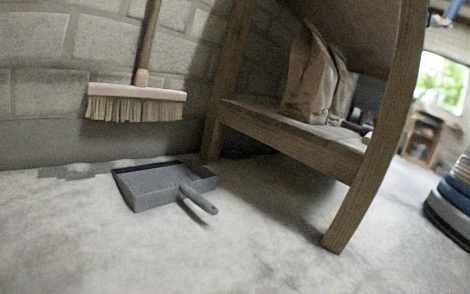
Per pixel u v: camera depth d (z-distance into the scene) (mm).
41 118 348
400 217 611
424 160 2467
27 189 288
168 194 423
